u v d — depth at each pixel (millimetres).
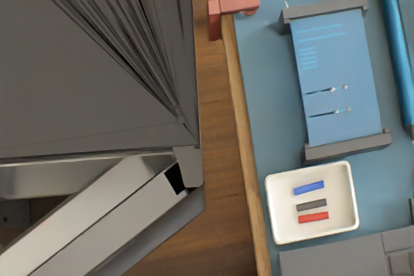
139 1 1041
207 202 1563
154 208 1018
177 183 1029
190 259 1551
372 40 818
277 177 793
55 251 1084
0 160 1017
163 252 1552
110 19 1038
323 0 823
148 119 1023
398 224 796
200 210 1469
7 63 1031
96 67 1031
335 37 782
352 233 795
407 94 793
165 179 1022
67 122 1022
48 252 1087
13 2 1041
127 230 1015
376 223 796
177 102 1025
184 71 1030
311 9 779
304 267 776
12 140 1020
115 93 1027
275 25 819
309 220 786
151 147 1019
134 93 1027
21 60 1032
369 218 797
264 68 814
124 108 1024
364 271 775
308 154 763
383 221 796
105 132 1021
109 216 1017
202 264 1549
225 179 1569
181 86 1028
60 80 1029
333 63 778
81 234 1029
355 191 800
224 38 834
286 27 792
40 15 1039
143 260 1550
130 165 1116
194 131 1021
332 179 798
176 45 1034
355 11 785
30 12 1039
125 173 1112
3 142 1019
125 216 1017
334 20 784
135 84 1028
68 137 1020
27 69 1030
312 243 794
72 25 1037
